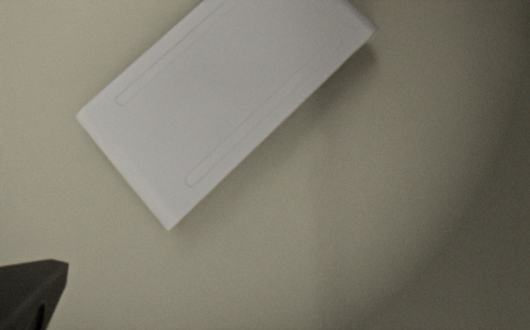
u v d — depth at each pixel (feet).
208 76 0.746
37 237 0.790
